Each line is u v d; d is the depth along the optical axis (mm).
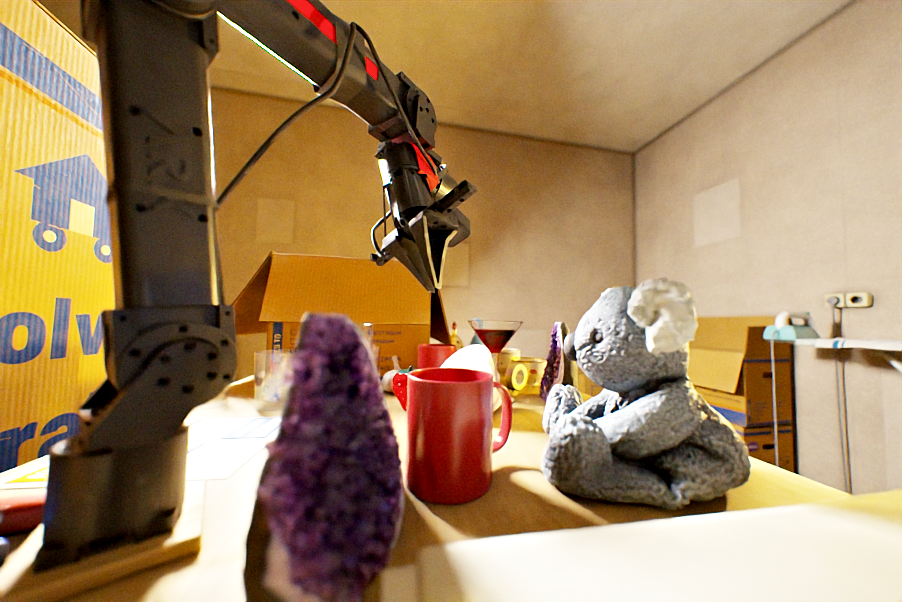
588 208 2650
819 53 1564
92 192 493
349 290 626
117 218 177
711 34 1632
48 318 436
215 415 435
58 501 160
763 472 295
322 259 646
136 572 166
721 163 2022
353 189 2238
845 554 153
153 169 185
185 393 188
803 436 1582
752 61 1793
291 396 152
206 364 195
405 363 676
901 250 1293
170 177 192
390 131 394
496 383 303
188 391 191
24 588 144
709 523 175
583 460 235
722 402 1623
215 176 2051
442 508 228
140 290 180
